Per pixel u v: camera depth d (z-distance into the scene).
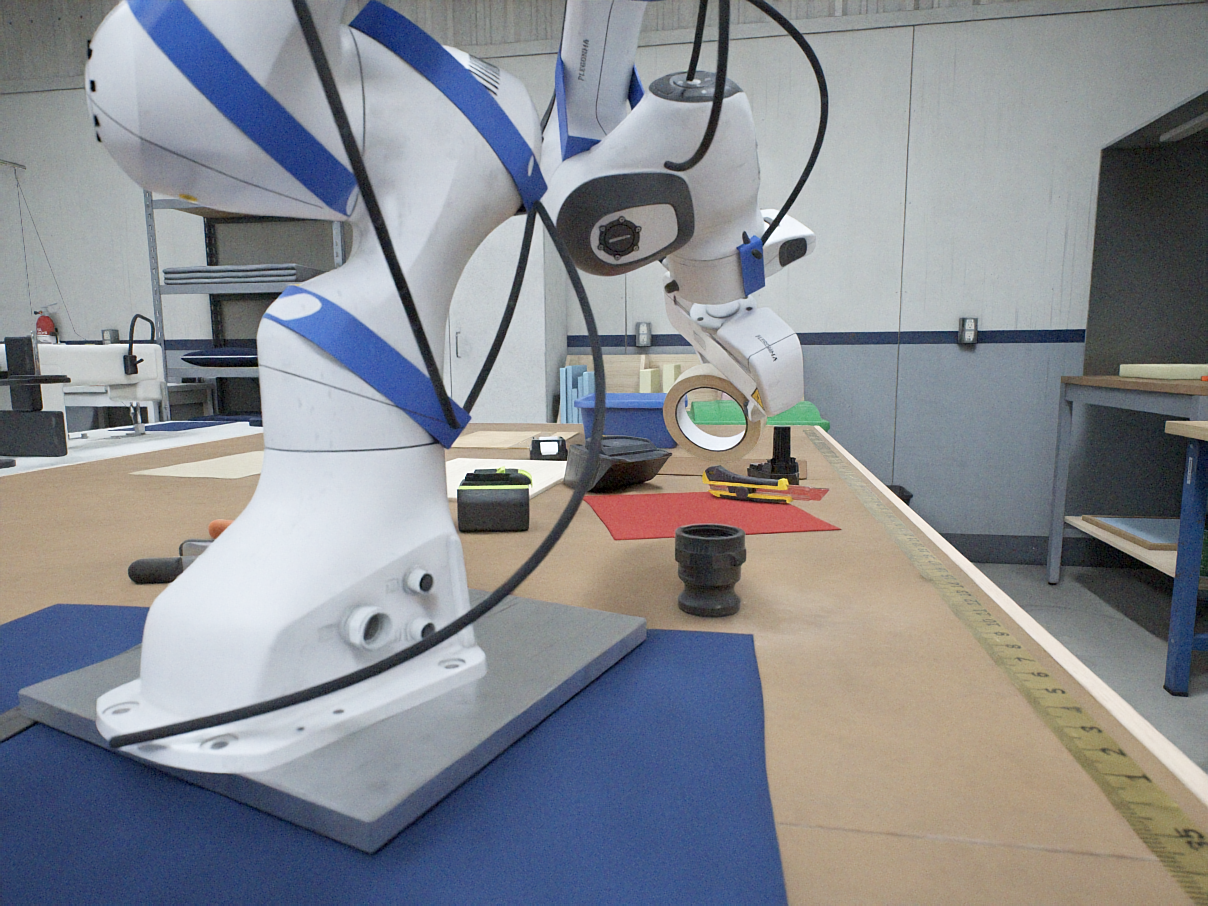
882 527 0.949
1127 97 3.314
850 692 0.489
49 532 0.954
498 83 0.470
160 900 0.306
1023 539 3.634
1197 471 2.161
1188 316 3.113
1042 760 0.407
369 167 0.436
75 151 4.206
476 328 3.480
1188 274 3.092
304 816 0.346
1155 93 3.295
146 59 0.375
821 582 0.724
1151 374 2.782
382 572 0.436
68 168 4.227
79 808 0.369
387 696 0.422
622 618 0.570
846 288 3.616
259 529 0.431
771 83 3.550
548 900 0.304
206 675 0.386
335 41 0.403
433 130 0.443
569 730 0.441
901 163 3.502
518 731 0.424
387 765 0.368
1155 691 2.285
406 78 0.434
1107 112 3.335
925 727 0.443
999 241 3.477
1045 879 0.316
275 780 0.356
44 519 1.031
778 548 0.850
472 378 3.515
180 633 0.396
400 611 0.448
